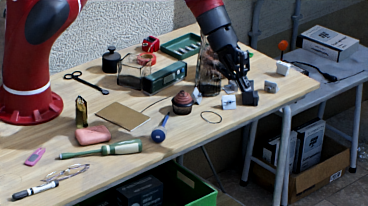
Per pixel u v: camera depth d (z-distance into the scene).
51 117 2.663
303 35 3.633
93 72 2.908
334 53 3.544
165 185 3.234
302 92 2.853
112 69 2.893
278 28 3.620
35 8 2.476
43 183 2.414
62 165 2.484
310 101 3.299
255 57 3.022
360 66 3.533
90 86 2.835
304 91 2.857
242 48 3.072
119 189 3.098
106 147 2.516
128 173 2.479
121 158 2.518
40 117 2.651
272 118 3.885
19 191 2.383
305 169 3.836
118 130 2.633
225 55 2.435
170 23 3.197
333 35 3.644
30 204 2.339
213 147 3.703
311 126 3.730
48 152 2.533
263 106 2.765
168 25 3.195
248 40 3.530
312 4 3.696
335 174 3.768
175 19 3.204
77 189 2.397
